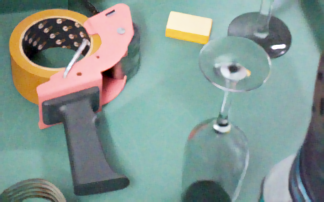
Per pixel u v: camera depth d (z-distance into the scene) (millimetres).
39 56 981
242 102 942
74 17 950
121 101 939
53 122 892
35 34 955
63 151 893
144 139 906
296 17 1032
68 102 878
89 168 827
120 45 914
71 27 956
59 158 887
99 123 918
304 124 925
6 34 1002
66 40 974
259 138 911
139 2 1043
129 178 873
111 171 825
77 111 874
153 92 949
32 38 955
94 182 817
